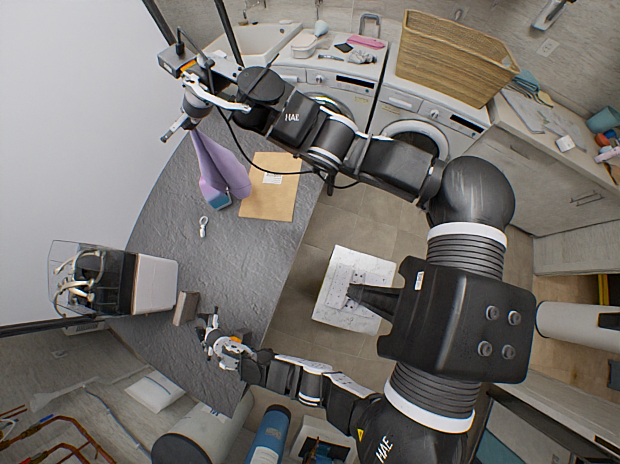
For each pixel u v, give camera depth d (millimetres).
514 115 608
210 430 593
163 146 755
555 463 379
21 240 292
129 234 707
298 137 240
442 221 191
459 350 105
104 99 412
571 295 1064
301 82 910
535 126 576
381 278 839
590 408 348
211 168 475
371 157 250
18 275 291
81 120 371
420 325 154
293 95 222
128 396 775
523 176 794
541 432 501
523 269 1202
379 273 855
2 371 415
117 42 361
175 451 453
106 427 535
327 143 262
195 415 649
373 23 823
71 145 369
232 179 545
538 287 1136
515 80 607
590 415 304
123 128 524
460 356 104
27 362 532
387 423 131
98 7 269
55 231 382
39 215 329
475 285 119
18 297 292
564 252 930
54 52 239
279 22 922
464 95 651
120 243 664
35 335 687
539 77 625
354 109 983
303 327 1224
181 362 551
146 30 418
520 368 93
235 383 530
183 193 755
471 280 121
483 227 150
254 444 669
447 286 137
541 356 951
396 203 1446
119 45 371
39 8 176
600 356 842
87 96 359
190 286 639
